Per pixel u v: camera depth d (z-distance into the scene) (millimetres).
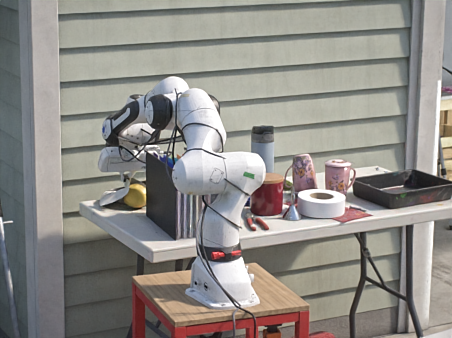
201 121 3349
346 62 4640
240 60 4414
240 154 3291
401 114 4814
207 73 4372
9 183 4437
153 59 4255
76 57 4123
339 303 4866
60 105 4129
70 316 4324
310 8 4512
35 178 4133
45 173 4144
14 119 4316
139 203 4068
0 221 4096
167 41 4258
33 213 4187
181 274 3505
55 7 4033
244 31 4394
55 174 4162
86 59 4141
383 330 4997
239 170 3261
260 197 4010
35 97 4068
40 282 4224
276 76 4505
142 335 3506
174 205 3733
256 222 3955
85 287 4325
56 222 4203
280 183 4016
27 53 4069
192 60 4325
